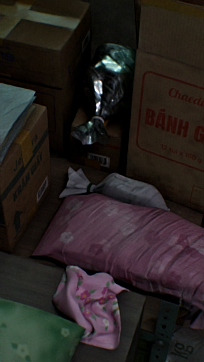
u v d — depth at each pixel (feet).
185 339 6.089
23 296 3.721
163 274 4.142
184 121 4.371
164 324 4.048
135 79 4.324
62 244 4.423
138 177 5.077
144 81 4.296
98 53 5.142
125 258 4.244
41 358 2.910
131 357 3.925
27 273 3.844
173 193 4.999
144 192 4.759
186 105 4.257
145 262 4.199
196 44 3.846
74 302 3.502
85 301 3.548
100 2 10.086
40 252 4.502
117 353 3.459
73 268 3.767
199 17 3.688
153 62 4.134
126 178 4.849
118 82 4.854
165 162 4.780
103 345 3.479
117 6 10.027
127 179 4.845
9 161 4.060
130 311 3.658
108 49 5.116
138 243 4.285
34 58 4.702
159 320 4.032
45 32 4.756
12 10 4.983
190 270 4.102
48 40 4.666
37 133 4.416
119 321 3.471
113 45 5.154
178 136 4.506
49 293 3.739
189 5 3.661
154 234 4.308
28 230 4.839
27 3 5.068
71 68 4.947
